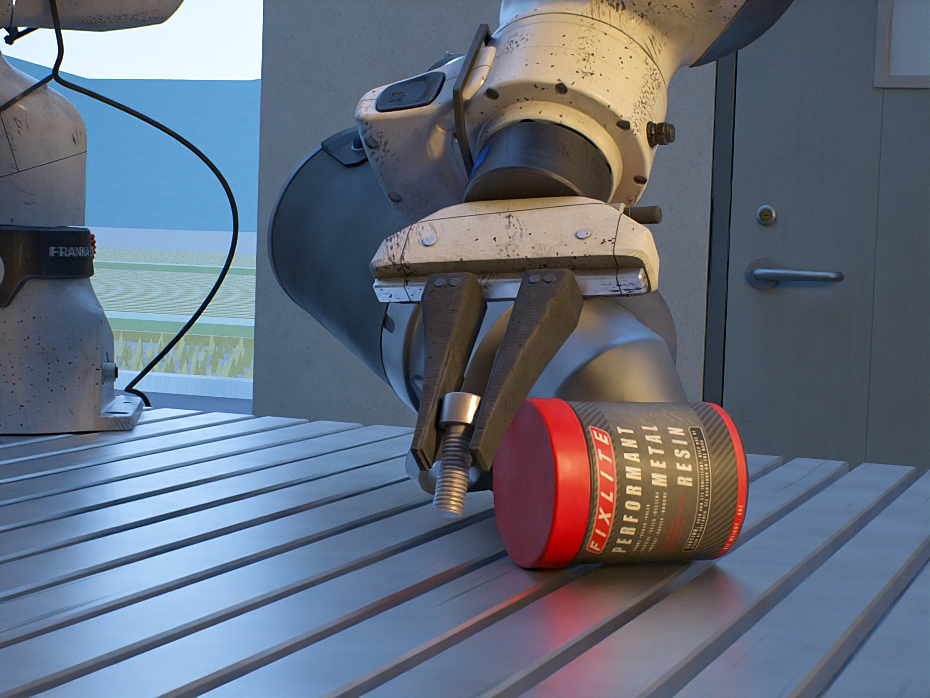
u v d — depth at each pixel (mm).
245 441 1240
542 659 648
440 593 755
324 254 1081
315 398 3313
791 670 641
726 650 669
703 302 3048
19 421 1228
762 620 723
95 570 787
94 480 1037
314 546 853
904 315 2933
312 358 3310
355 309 1052
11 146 1227
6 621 676
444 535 920
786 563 850
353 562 821
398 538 882
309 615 705
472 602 739
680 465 804
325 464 1138
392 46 3223
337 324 1084
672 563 840
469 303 737
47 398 1241
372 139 817
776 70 2986
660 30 805
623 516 795
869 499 1065
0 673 600
